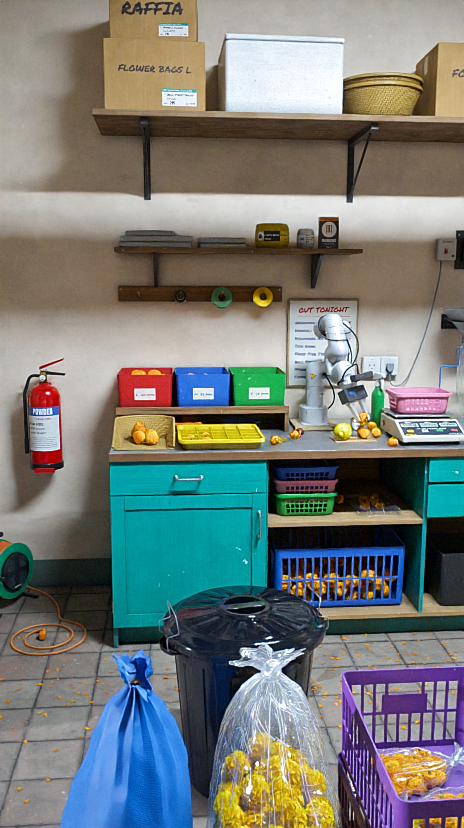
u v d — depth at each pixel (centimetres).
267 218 355.4
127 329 358.5
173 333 360.7
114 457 297.5
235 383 337.5
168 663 301.7
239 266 358.1
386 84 312.1
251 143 349.0
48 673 293.7
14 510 368.6
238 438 310.7
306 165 352.8
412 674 203.4
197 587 311.5
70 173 344.4
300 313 363.0
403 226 361.6
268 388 339.0
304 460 346.7
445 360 374.6
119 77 302.4
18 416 361.1
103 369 360.8
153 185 348.4
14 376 357.7
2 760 240.3
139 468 300.2
